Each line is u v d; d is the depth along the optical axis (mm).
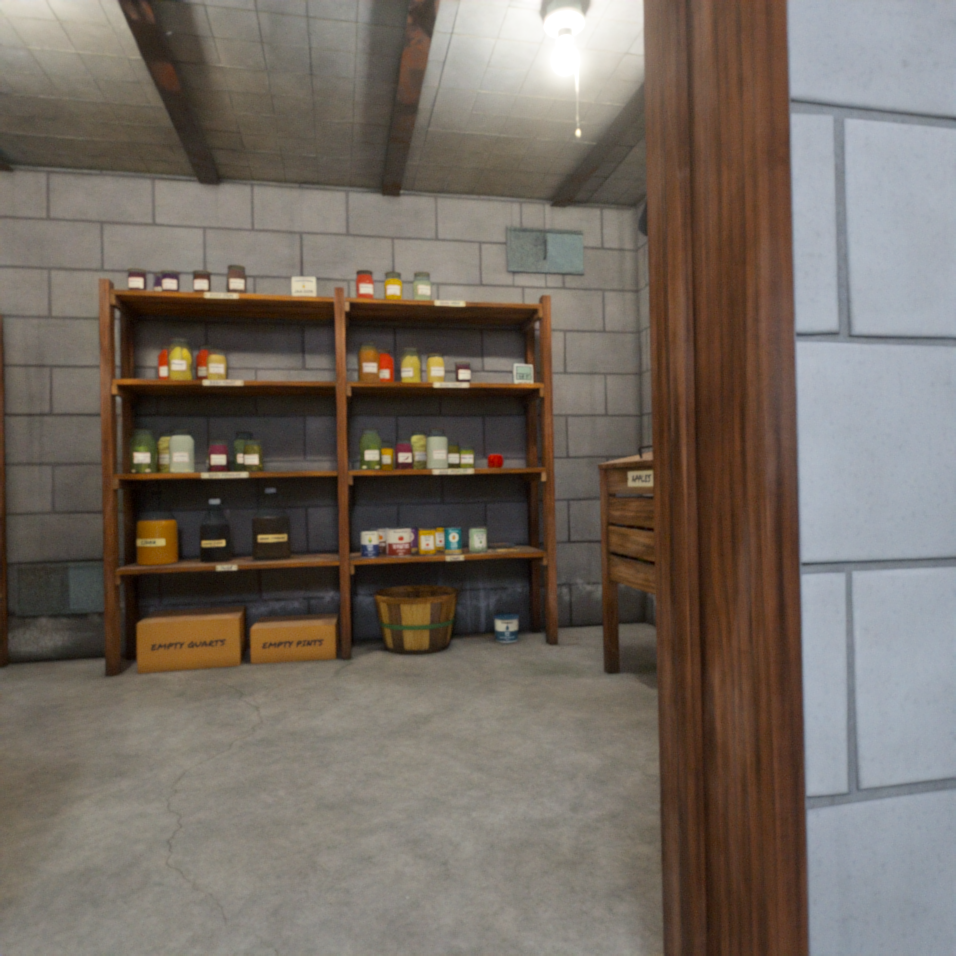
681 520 700
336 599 3057
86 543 2854
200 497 2945
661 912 1094
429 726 1964
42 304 2829
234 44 2084
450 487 3165
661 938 1032
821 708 597
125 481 2672
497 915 1095
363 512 3084
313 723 2010
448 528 2884
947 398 626
